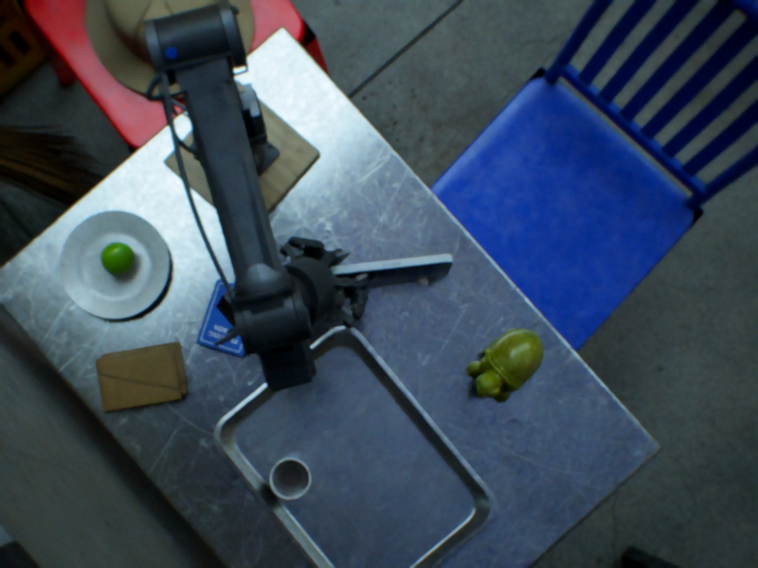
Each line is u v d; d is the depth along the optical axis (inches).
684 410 76.63
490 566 48.61
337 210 49.72
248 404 48.26
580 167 62.01
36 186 64.94
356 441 48.84
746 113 52.09
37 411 46.76
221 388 49.16
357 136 49.96
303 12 78.62
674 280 77.27
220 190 34.03
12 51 73.64
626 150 61.96
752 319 77.08
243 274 35.20
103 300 49.05
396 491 48.68
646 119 78.08
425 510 48.62
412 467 48.76
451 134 78.00
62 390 54.82
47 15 62.54
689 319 77.08
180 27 32.21
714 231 77.51
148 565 43.18
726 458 76.40
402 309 49.41
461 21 78.57
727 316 77.09
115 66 61.95
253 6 62.66
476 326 49.35
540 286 61.53
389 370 48.23
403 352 49.27
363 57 78.39
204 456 48.95
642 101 57.23
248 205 34.32
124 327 49.35
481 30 78.53
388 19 78.58
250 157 33.94
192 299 49.44
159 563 44.97
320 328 49.35
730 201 77.66
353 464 48.76
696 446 76.45
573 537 76.02
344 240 49.63
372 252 49.59
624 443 48.99
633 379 76.78
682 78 78.28
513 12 78.62
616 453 48.96
